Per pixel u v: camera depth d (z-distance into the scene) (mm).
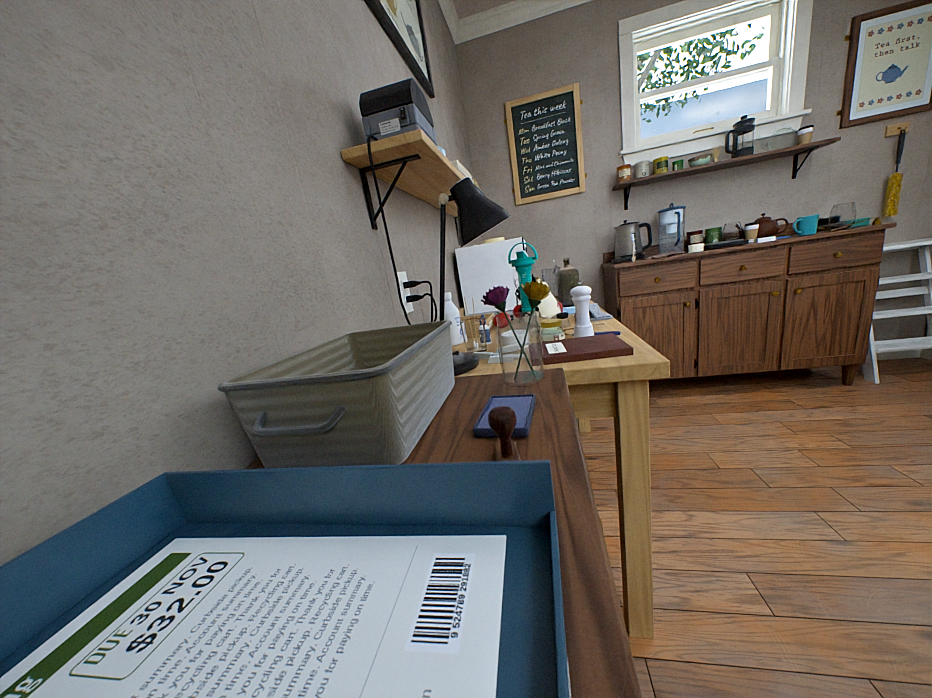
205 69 410
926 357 2084
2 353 236
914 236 1970
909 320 2090
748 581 956
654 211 2178
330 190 641
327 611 193
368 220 776
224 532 278
